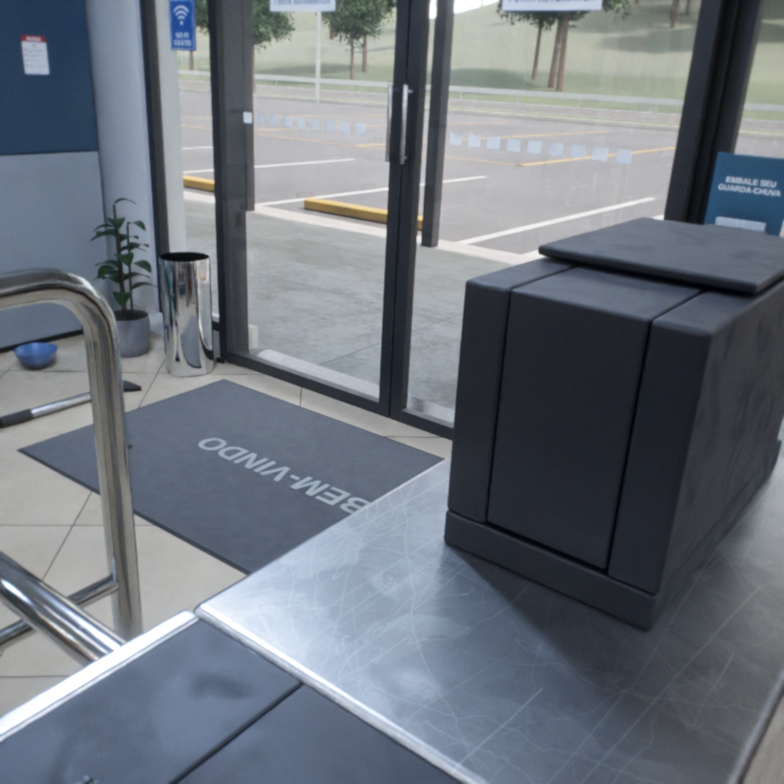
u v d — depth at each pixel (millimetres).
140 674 340
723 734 323
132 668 343
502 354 390
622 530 374
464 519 433
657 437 351
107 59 3477
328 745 309
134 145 3524
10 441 2671
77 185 3499
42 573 2000
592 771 303
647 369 345
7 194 3267
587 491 380
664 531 361
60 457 2568
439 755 307
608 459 369
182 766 296
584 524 386
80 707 321
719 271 395
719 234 496
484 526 426
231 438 2758
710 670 358
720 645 375
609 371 356
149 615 1867
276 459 2626
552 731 320
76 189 3500
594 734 320
